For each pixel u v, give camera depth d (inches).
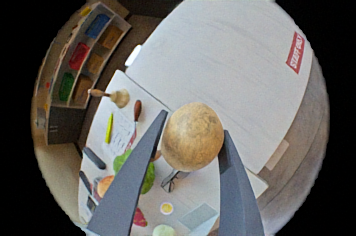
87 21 43.91
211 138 2.65
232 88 13.06
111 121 18.28
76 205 40.44
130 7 54.92
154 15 57.18
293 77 10.31
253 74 12.23
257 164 11.82
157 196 15.77
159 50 16.23
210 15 13.84
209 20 13.91
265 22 11.09
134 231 17.68
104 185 13.68
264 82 11.79
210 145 2.61
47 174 37.19
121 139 17.89
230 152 2.84
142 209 16.70
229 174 2.52
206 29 14.06
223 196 2.35
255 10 11.39
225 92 13.32
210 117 2.87
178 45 15.30
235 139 12.83
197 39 14.46
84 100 70.46
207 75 14.00
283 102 10.96
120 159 12.58
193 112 2.82
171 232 12.90
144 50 17.12
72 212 33.57
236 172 2.30
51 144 53.20
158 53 16.25
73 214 32.94
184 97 14.84
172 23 15.77
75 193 47.26
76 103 68.67
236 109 12.89
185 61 14.92
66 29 34.68
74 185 51.58
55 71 40.08
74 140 75.15
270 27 10.90
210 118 2.85
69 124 64.68
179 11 15.48
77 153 75.84
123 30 63.20
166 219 15.25
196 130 2.59
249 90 12.42
